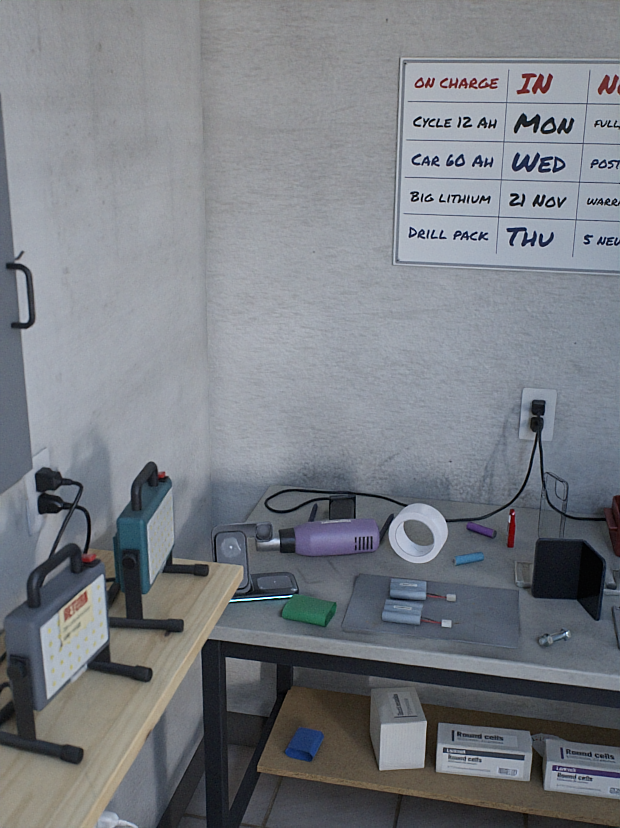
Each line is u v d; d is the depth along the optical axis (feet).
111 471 5.518
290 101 6.439
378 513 6.820
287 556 6.156
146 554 4.333
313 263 6.749
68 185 4.718
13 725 3.724
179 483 6.717
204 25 6.406
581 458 6.768
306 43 6.302
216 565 5.040
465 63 6.118
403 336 6.772
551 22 5.950
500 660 5.024
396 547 6.106
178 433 6.616
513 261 6.436
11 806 3.294
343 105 6.374
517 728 7.159
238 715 8.079
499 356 6.669
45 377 4.637
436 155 6.331
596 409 6.637
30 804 3.305
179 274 6.391
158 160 5.863
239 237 6.806
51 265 4.609
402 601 5.594
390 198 6.496
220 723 5.644
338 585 5.792
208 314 7.036
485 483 6.979
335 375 6.971
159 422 6.232
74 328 4.906
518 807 6.366
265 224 6.737
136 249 5.631
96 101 4.952
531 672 4.991
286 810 7.435
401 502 7.013
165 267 6.123
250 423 7.234
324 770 6.685
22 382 3.764
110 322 5.344
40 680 3.498
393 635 5.252
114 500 5.594
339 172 6.515
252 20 6.330
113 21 5.077
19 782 3.411
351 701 7.465
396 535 6.089
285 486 7.283
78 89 4.742
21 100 4.214
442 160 6.333
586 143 6.110
